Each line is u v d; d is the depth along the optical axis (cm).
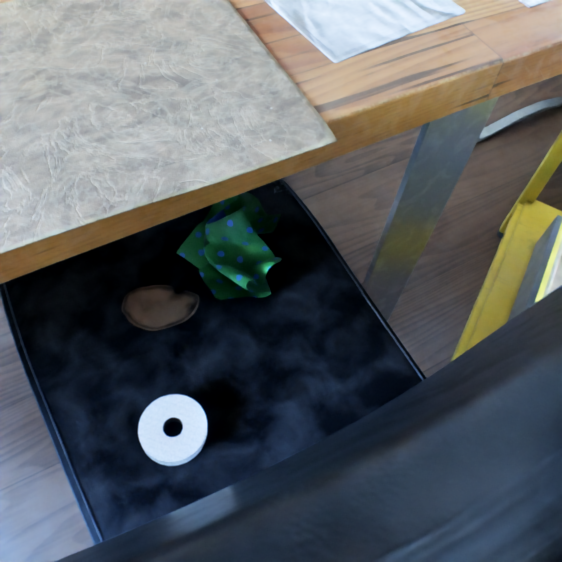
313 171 147.0
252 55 50.4
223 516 12.0
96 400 61.5
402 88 49.5
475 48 53.7
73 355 64.0
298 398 63.0
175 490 56.6
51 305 67.0
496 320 108.3
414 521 10.5
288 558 10.1
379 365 66.1
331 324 68.8
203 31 51.8
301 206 79.2
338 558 10.0
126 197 40.3
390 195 144.3
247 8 54.6
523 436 11.9
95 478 57.1
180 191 41.3
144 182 41.2
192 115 45.5
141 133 44.0
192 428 58.5
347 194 143.4
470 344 105.0
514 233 120.7
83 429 59.8
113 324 66.4
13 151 42.0
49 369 63.1
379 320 70.2
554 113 167.5
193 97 46.7
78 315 66.5
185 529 13.3
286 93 47.8
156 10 53.2
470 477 11.2
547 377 13.5
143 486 56.7
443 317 125.2
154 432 57.9
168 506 55.7
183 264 71.5
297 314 69.3
